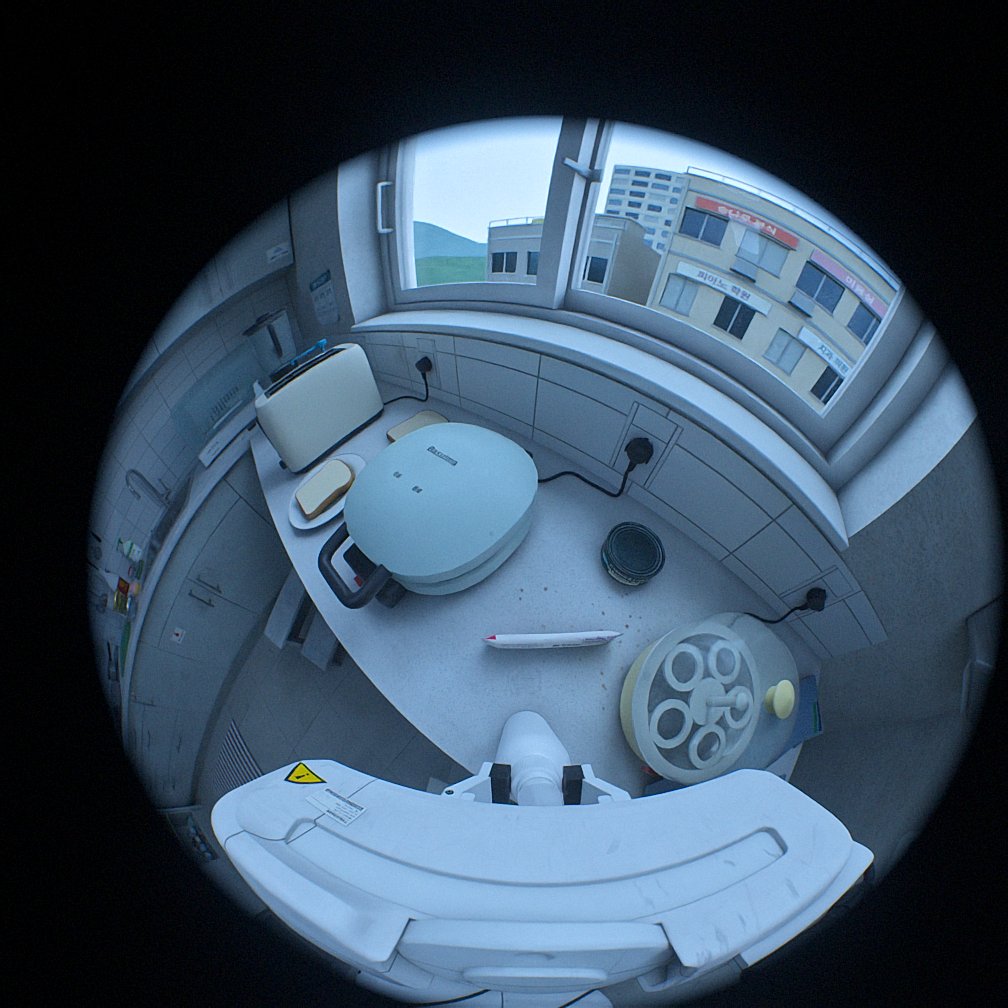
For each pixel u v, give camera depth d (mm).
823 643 294
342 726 836
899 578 124
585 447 386
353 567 258
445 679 264
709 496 309
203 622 458
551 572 333
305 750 721
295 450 313
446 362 382
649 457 307
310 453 347
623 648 301
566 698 270
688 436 266
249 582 707
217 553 487
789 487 203
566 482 402
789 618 333
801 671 303
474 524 240
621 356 257
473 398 433
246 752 553
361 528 229
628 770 236
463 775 838
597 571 341
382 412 448
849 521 185
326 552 228
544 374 314
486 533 247
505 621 300
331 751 764
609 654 296
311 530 318
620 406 293
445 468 254
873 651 200
